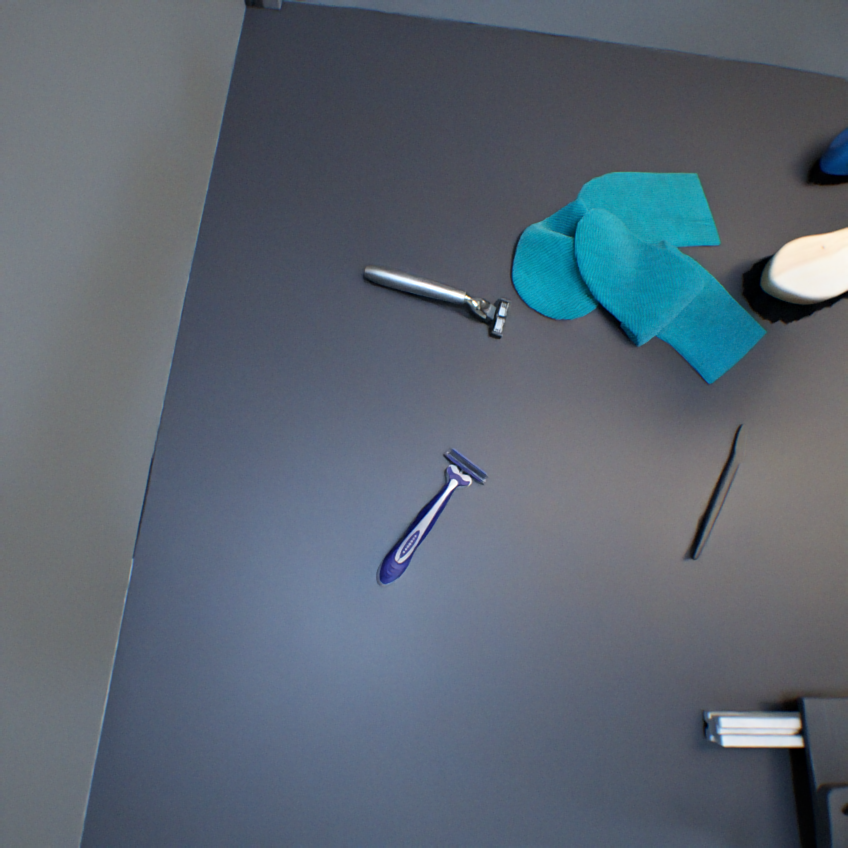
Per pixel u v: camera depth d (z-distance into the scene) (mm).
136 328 364
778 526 440
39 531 268
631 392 465
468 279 485
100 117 297
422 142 530
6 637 247
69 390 287
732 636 408
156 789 342
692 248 522
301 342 450
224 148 505
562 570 412
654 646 400
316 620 383
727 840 364
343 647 380
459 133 538
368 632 384
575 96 571
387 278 459
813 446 467
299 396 435
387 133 529
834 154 530
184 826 337
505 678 383
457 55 573
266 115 522
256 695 365
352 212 495
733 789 375
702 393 472
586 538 421
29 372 251
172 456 410
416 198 508
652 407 463
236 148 506
